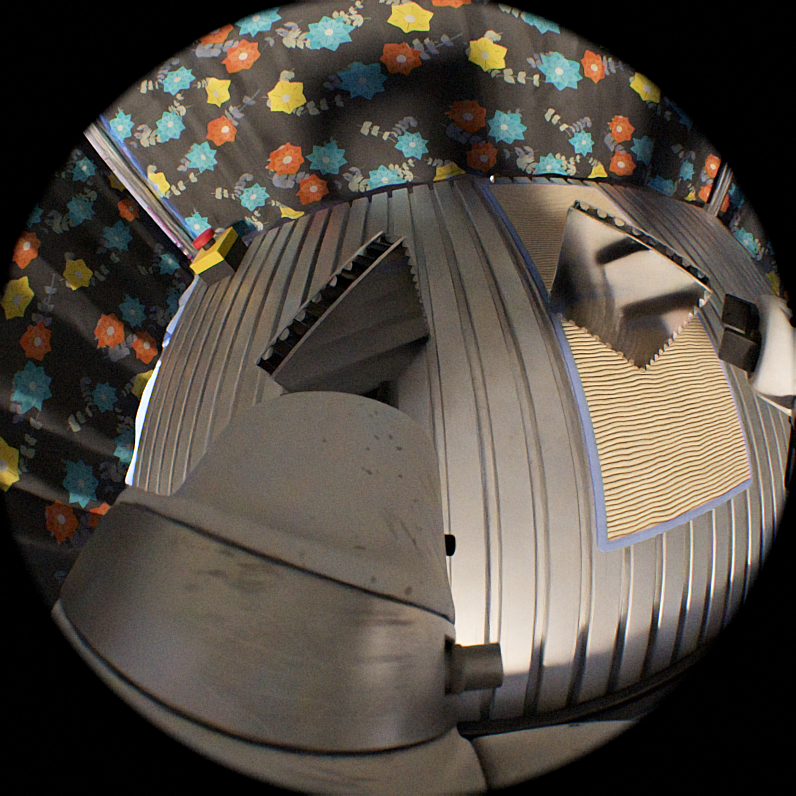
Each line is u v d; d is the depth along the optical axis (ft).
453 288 0.764
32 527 0.271
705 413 0.405
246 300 1.037
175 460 0.808
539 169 0.951
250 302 1.009
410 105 0.715
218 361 0.916
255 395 0.794
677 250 0.613
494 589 0.472
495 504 0.550
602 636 0.313
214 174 0.933
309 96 0.649
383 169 1.090
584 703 0.225
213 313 1.077
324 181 1.115
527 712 0.287
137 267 0.922
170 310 1.200
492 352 0.652
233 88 0.497
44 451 0.431
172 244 1.181
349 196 1.195
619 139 0.644
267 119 0.724
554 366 0.636
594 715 0.177
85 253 0.594
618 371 0.534
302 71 0.522
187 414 0.858
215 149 0.779
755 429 0.306
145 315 1.050
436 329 0.719
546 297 0.666
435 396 0.687
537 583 0.451
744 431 0.324
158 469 0.801
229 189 1.033
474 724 0.276
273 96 0.621
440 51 0.462
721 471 0.332
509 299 0.702
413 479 0.182
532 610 0.399
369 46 0.439
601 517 0.429
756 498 0.238
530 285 0.723
